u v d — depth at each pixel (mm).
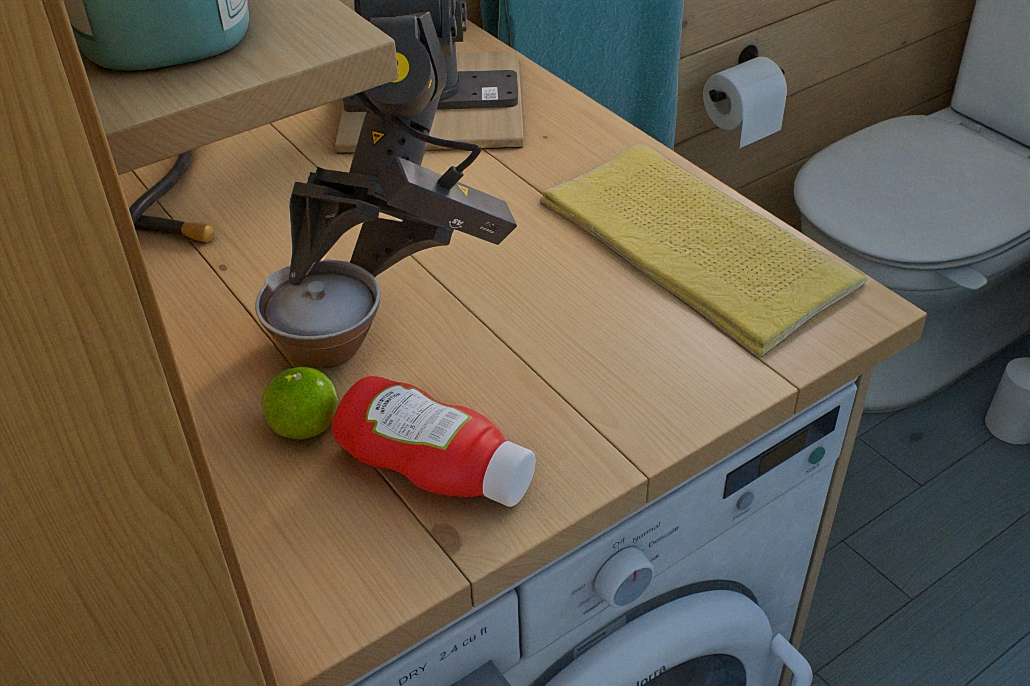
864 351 939
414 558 782
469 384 916
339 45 527
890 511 1946
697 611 1027
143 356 445
